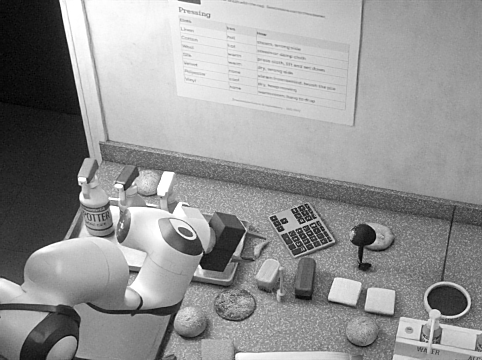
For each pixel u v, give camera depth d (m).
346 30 2.226
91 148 2.606
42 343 1.616
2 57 3.841
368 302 2.397
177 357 2.277
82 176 2.285
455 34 2.195
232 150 2.556
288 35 2.259
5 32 3.746
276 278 2.406
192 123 2.506
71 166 3.847
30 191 3.752
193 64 2.361
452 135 2.412
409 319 2.335
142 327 2.310
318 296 2.419
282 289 2.373
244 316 2.355
